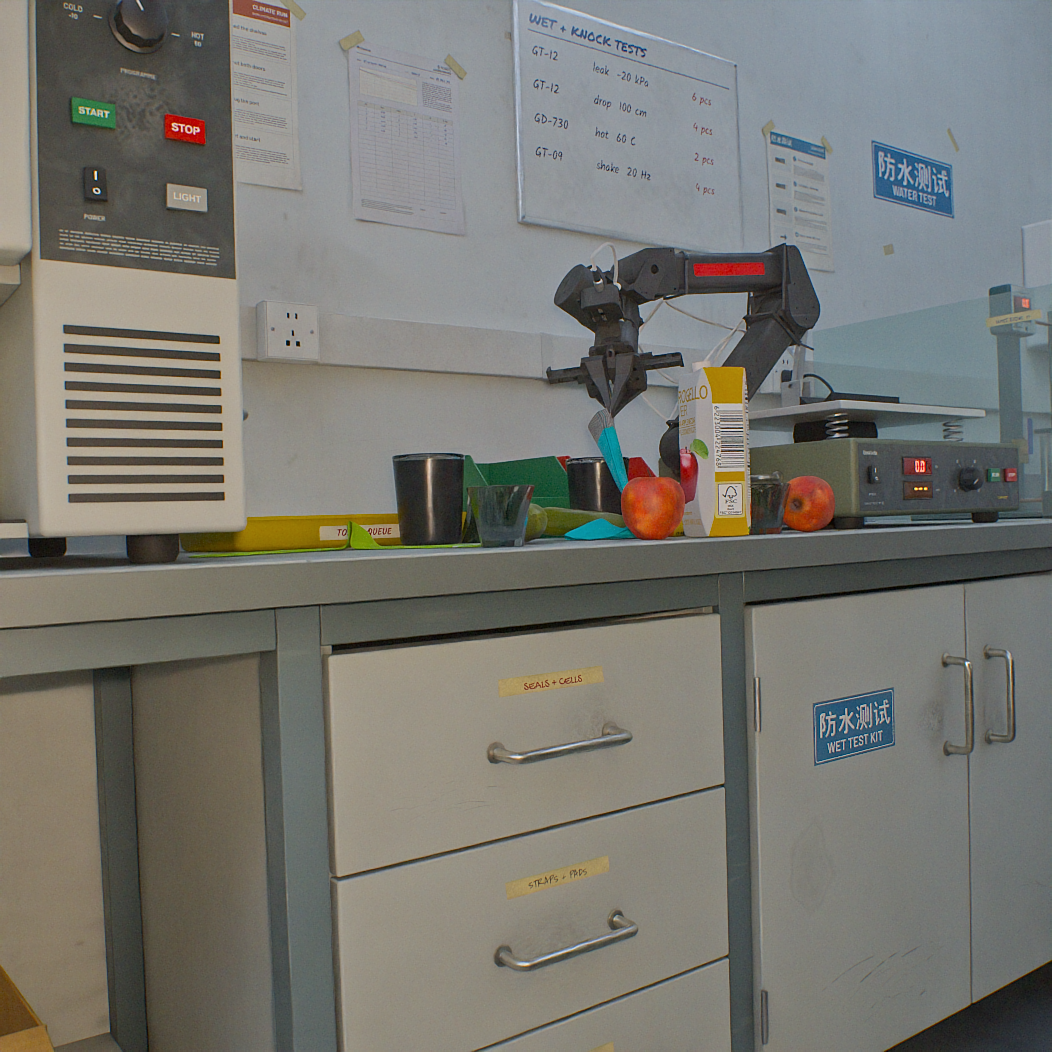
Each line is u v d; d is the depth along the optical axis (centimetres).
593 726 105.6
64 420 77.4
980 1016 166.8
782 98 229.8
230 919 110.4
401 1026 92.5
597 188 196.9
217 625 84.0
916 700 136.6
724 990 116.2
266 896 101.7
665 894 111.1
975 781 144.6
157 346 81.4
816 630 124.9
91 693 144.5
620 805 107.6
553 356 188.8
